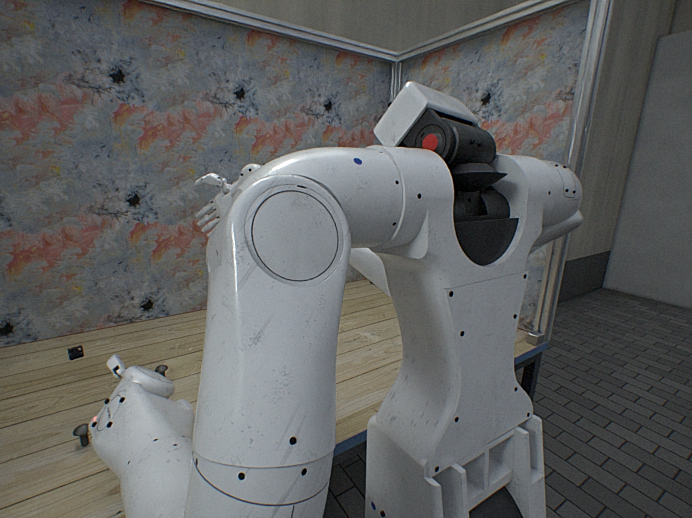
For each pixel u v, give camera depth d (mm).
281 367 205
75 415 784
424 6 1851
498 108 1240
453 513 382
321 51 1412
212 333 221
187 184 1247
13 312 1058
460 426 377
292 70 1364
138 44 1081
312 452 203
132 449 368
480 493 412
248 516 185
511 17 1126
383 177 293
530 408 451
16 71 948
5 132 962
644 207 3652
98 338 1135
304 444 200
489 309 382
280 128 1389
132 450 367
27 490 602
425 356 407
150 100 1130
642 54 3311
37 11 945
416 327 405
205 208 856
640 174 3648
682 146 3353
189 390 881
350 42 1432
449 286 344
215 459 192
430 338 389
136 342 1115
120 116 1096
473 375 380
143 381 491
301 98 1410
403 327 428
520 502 441
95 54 1030
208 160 1268
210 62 1201
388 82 1625
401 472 394
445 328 361
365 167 288
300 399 205
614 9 2868
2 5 907
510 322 406
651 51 3399
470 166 363
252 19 1217
